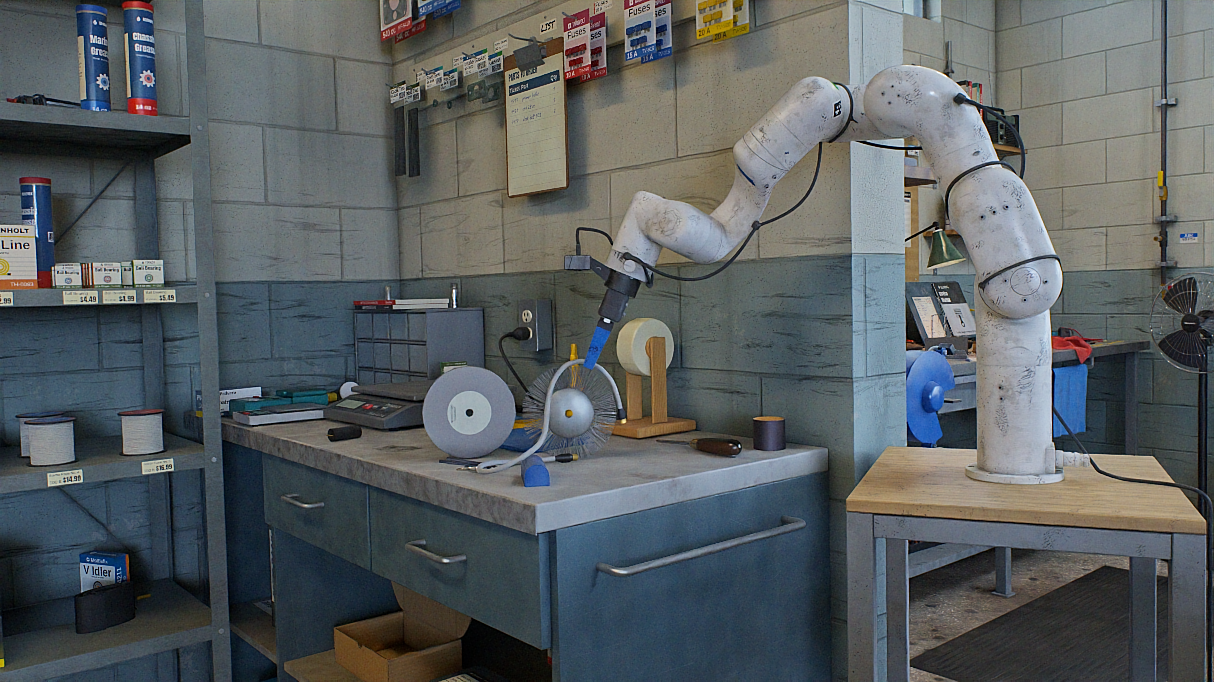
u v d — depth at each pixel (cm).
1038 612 338.3
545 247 219.1
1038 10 465.2
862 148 156.2
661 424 177.4
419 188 262.7
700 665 141.5
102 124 184.0
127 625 199.5
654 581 135.3
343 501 169.9
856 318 156.0
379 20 268.5
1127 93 435.9
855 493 123.1
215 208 241.0
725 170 175.3
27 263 179.3
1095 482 126.3
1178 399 425.6
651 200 147.5
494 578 132.6
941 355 184.2
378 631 208.0
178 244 235.5
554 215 215.9
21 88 213.7
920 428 180.0
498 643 211.7
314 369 258.3
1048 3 461.3
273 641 216.3
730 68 173.2
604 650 129.6
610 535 129.9
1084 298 454.9
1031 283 119.3
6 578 213.7
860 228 156.3
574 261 150.1
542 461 138.5
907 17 433.0
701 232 143.4
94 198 222.6
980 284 121.9
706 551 134.6
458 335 235.5
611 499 129.9
